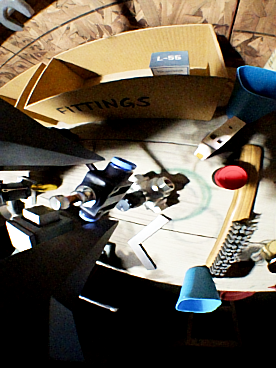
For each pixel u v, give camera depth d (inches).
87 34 3.36
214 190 7.61
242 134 6.51
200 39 3.00
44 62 5.95
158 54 3.92
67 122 9.50
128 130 8.68
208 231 8.01
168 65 3.99
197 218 8.15
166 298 45.16
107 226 2.66
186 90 4.15
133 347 57.63
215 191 7.60
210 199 7.75
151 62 4.16
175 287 42.81
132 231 9.70
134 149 8.75
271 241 6.53
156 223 8.81
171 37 3.25
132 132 8.62
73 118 8.59
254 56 3.30
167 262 9.23
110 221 2.95
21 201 14.04
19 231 6.54
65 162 2.19
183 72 4.38
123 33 3.13
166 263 9.27
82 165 10.20
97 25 2.58
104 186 2.36
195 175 7.84
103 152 9.47
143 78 3.65
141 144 8.56
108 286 54.34
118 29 3.07
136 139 8.65
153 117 7.85
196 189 7.94
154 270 9.70
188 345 13.99
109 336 72.94
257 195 6.76
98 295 51.98
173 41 3.60
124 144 8.90
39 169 10.09
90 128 9.56
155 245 9.32
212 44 2.57
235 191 6.88
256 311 30.58
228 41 2.90
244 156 6.05
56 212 8.88
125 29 3.08
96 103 6.12
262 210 6.73
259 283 6.85
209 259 7.49
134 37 3.50
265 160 6.29
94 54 5.20
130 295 51.27
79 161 2.23
